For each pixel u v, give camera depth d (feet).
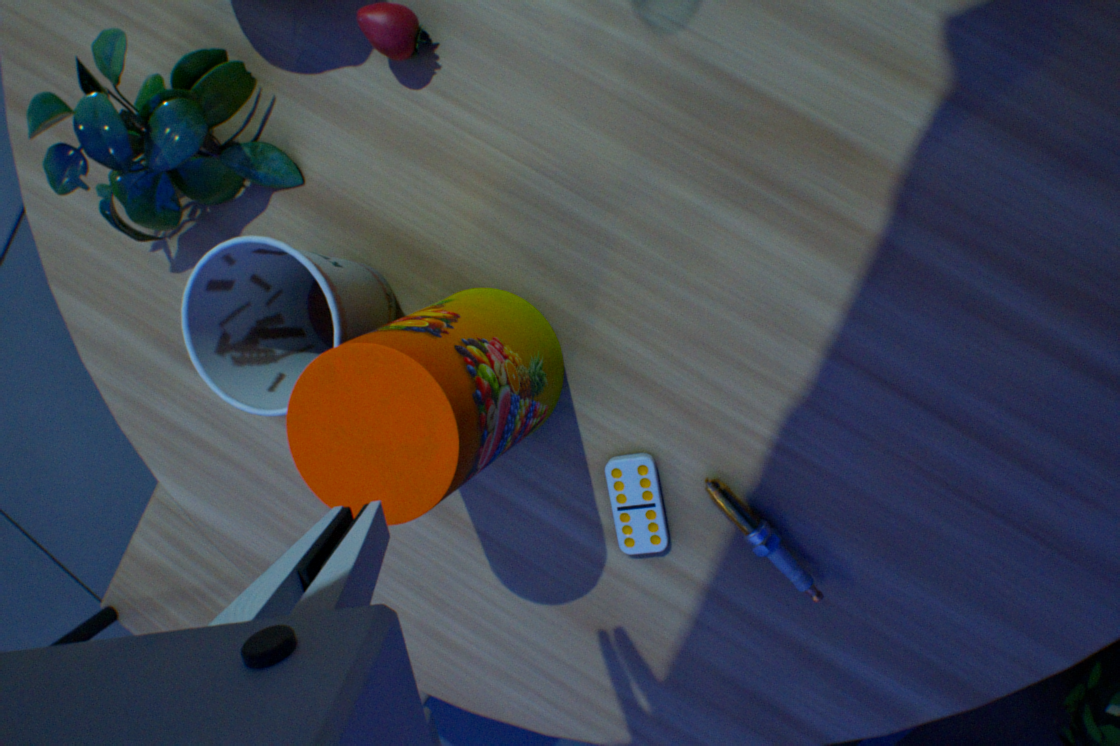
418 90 1.110
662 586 1.198
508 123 1.092
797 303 1.060
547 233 1.115
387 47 1.037
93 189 1.268
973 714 2.354
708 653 1.206
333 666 0.253
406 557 1.289
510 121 1.091
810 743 1.201
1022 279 0.990
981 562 1.082
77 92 1.234
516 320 1.048
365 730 0.243
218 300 1.018
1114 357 0.986
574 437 1.175
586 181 1.086
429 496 0.787
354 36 1.113
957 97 0.961
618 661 1.244
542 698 1.292
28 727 0.248
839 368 1.066
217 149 1.182
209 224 1.234
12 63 1.250
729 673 1.205
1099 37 0.912
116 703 0.253
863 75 0.979
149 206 1.125
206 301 0.998
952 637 1.114
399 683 0.280
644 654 1.231
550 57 1.059
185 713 0.241
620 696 1.258
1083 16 0.911
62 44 1.221
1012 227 0.979
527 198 1.110
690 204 1.062
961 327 1.020
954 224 0.994
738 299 1.076
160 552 2.570
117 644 0.292
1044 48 0.928
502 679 1.301
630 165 1.068
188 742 0.226
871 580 1.122
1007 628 1.094
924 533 1.090
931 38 0.952
